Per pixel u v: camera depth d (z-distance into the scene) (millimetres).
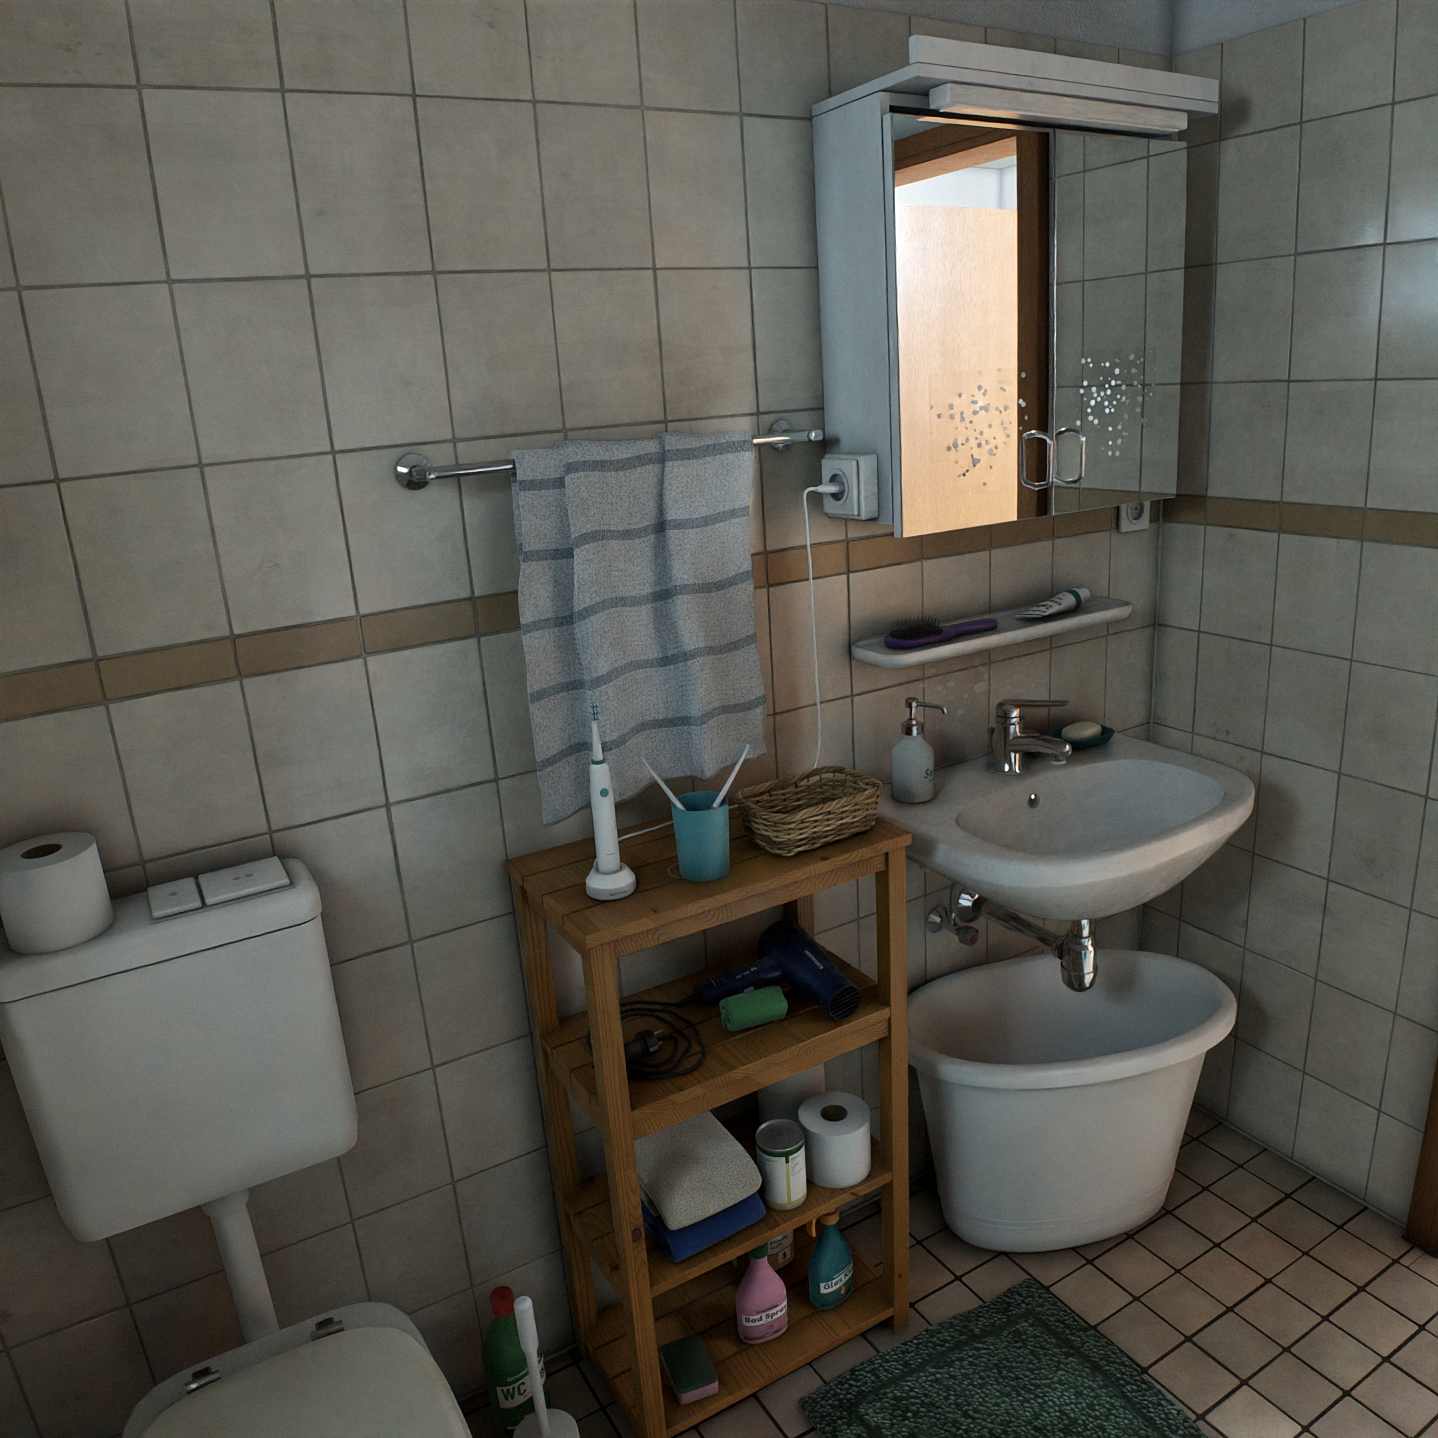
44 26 1078
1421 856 1776
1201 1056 1892
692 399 1546
